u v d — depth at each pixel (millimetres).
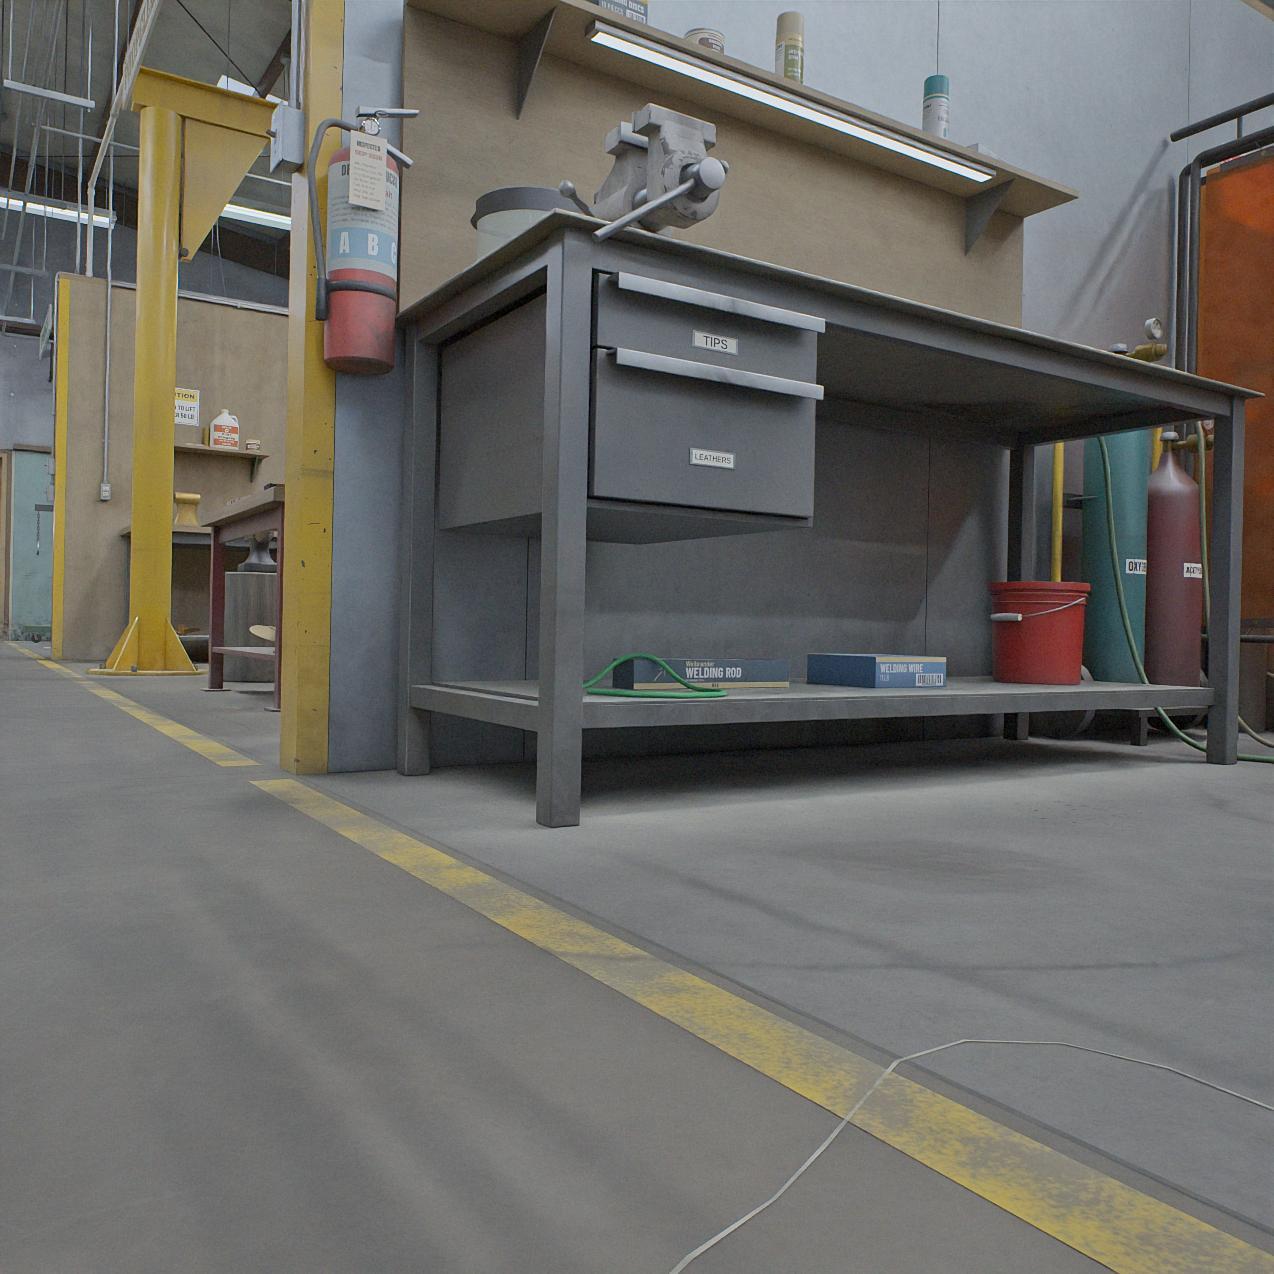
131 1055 710
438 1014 799
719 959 948
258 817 1584
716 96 2421
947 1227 525
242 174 5840
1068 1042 769
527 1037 758
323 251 2043
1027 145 3149
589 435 1631
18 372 12389
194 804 1683
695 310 1683
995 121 3072
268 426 7904
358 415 2085
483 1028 773
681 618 2505
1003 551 3117
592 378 1598
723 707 1749
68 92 10878
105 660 7268
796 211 2624
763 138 2566
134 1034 746
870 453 2824
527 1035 762
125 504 7394
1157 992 882
